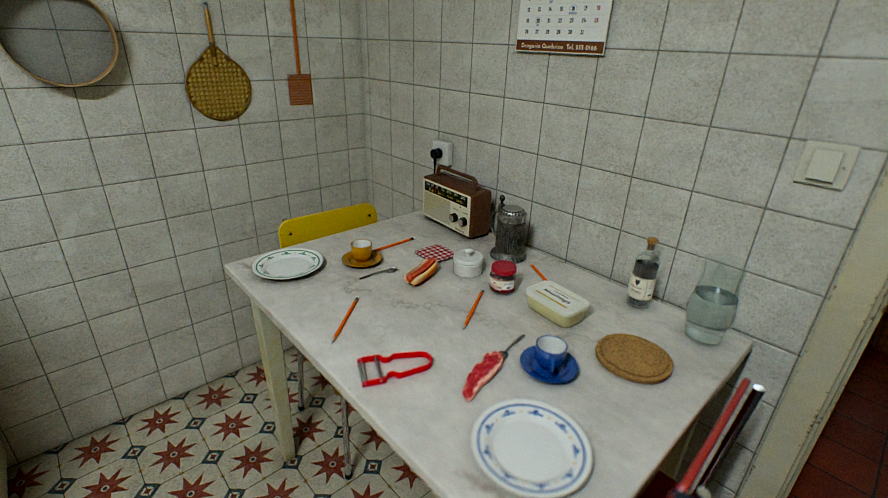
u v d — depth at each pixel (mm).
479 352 942
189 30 1449
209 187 1647
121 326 1600
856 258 856
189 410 1759
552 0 1175
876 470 1603
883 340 2218
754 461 1101
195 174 1601
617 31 1085
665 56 1021
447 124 1608
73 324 1498
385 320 1038
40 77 1249
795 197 911
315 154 1889
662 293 1175
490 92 1424
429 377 868
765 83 899
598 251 1284
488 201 1448
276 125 1739
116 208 1473
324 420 1734
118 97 1382
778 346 1005
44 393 1507
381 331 999
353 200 2096
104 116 1374
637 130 1112
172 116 1495
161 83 1444
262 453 1589
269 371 1380
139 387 1713
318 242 1419
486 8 1351
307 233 1517
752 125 933
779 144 908
